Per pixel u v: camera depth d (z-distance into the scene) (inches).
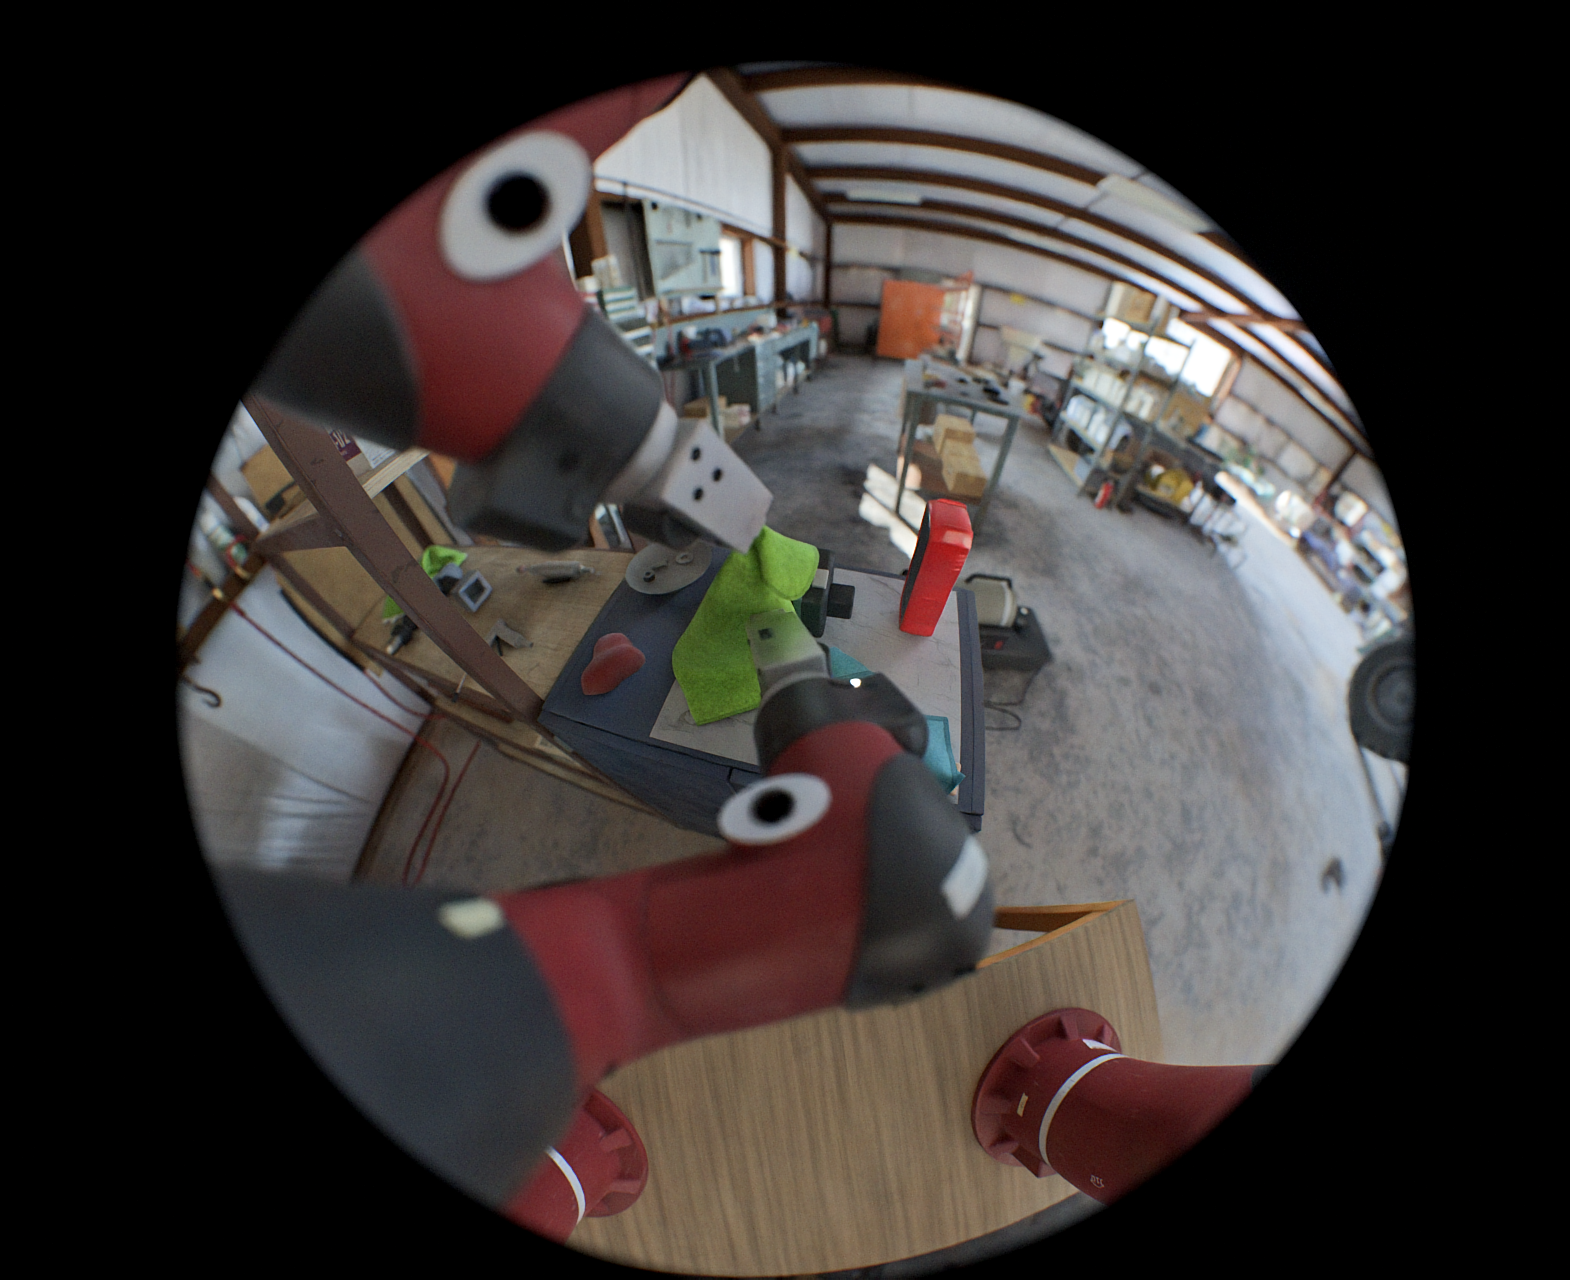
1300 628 75.44
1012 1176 5.40
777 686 9.84
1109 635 67.24
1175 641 66.99
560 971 2.86
